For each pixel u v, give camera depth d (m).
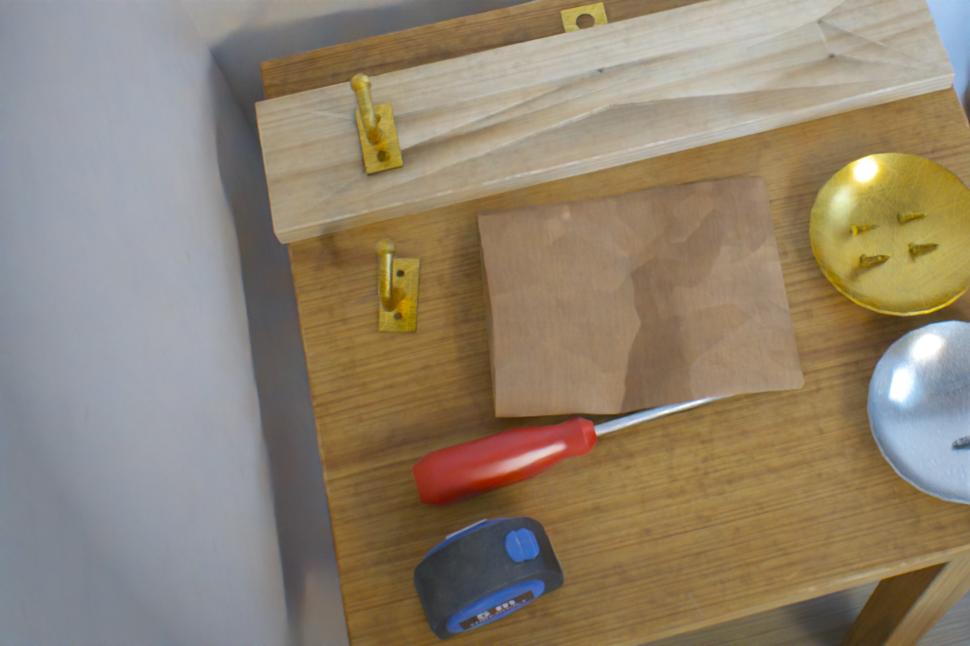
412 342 0.862
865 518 0.813
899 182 0.900
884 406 0.834
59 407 0.546
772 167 0.909
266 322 0.990
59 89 0.639
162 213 0.772
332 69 0.944
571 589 0.798
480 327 0.865
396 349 0.860
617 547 0.808
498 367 0.825
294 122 0.907
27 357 0.524
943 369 0.848
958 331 0.847
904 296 0.868
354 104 0.912
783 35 0.931
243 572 0.766
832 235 0.886
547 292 0.856
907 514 0.814
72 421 0.556
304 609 0.897
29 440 0.508
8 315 0.515
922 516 0.813
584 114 0.907
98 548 0.552
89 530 0.547
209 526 0.720
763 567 0.802
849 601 1.568
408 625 0.791
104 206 0.667
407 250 0.888
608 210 0.896
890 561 0.803
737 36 0.931
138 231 0.716
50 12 0.653
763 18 0.936
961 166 0.908
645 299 0.869
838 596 1.570
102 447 0.585
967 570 1.019
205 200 0.887
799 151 0.914
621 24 0.936
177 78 0.888
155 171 0.778
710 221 0.881
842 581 0.799
